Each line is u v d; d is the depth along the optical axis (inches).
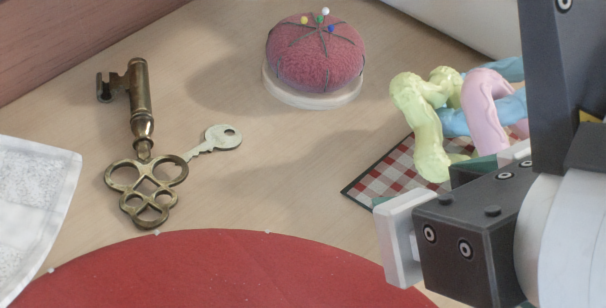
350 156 23.16
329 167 22.78
